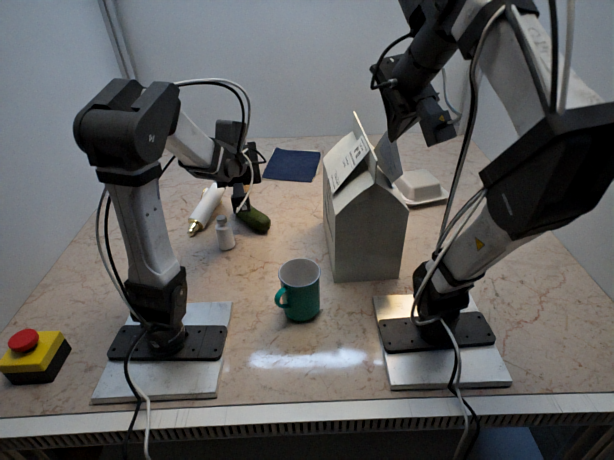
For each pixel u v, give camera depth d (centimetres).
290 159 127.4
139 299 62.0
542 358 68.0
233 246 93.6
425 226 99.4
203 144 66.5
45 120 89.5
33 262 83.9
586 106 33.9
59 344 68.0
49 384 66.0
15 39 81.7
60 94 95.3
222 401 62.7
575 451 84.8
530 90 37.6
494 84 41.6
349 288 82.3
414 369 64.9
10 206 78.2
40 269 85.9
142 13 120.1
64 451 127.7
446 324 61.5
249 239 96.5
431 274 45.4
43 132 88.7
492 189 42.3
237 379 65.8
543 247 91.8
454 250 55.1
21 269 80.5
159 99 50.7
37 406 63.0
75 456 126.3
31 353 64.6
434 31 48.6
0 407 63.1
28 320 77.2
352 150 77.0
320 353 69.5
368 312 76.9
